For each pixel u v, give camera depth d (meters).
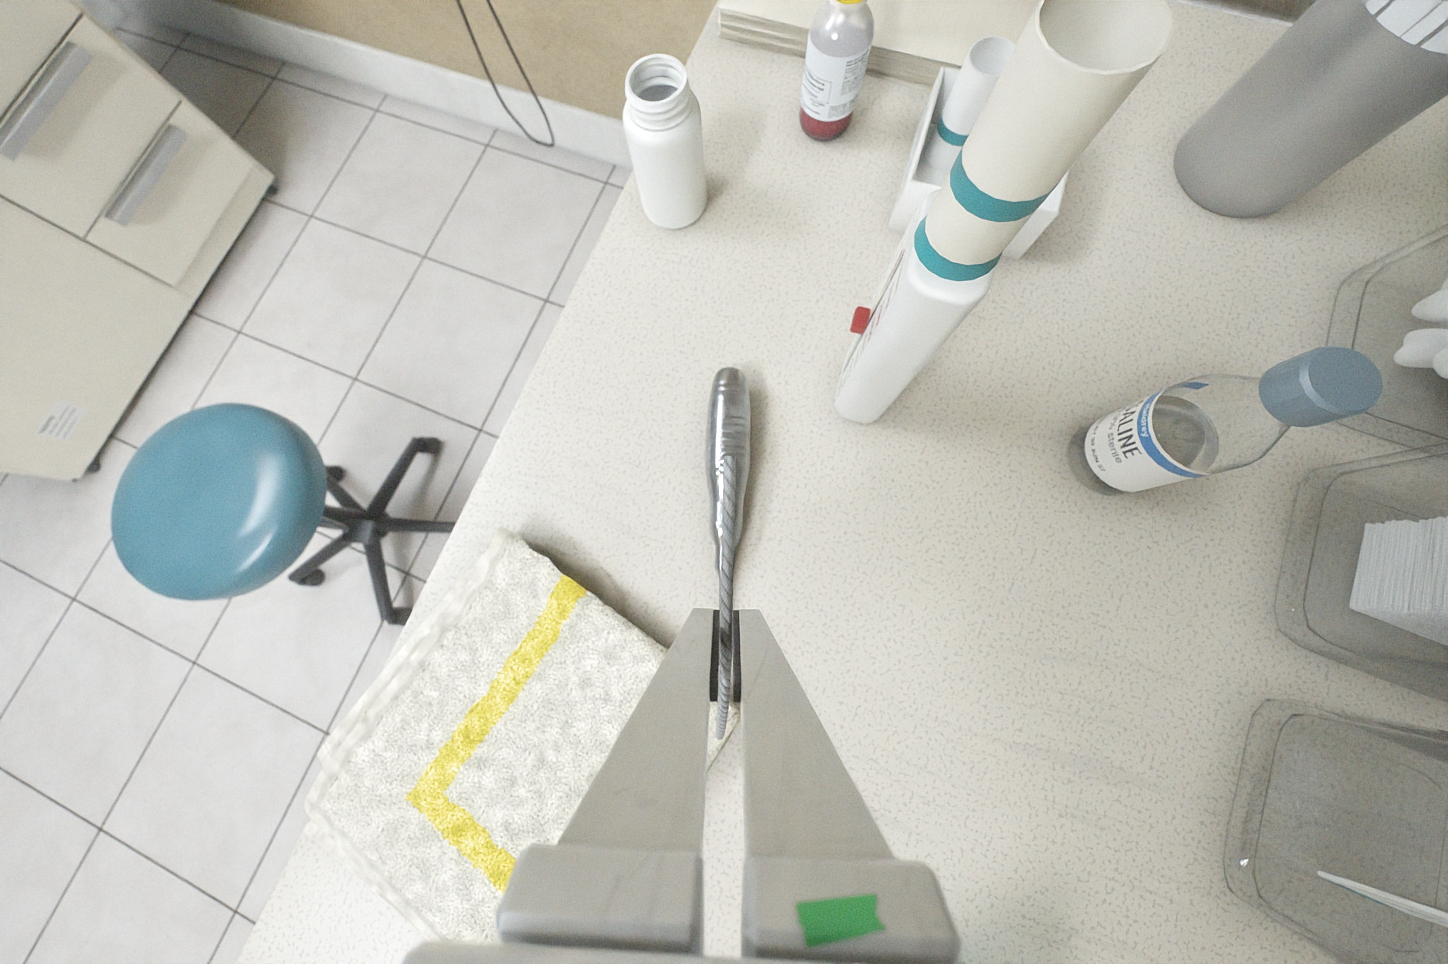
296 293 1.427
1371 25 0.225
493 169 1.471
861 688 0.273
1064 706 0.265
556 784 0.258
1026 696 0.267
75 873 1.145
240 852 1.131
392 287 1.410
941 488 0.292
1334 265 0.305
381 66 1.452
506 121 1.460
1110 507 0.284
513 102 1.378
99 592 1.280
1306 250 0.308
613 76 1.188
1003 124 0.123
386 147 1.513
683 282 0.331
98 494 1.337
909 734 0.267
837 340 0.315
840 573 0.286
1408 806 0.246
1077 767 0.259
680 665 0.122
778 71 0.361
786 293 0.324
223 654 1.227
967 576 0.281
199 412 0.833
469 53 1.295
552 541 0.301
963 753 0.263
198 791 1.164
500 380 1.330
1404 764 0.250
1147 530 0.280
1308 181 0.284
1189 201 0.319
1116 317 0.307
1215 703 0.261
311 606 1.237
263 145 1.545
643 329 0.326
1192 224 0.316
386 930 0.264
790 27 0.345
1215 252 0.311
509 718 0.266
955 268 0.169
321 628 1.224
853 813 0.083
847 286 0.323
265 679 1.208
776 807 0.084
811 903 0.067
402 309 1.394
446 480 1.282
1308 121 0.258
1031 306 0.312
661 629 0.286
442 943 0.058
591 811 0.083
